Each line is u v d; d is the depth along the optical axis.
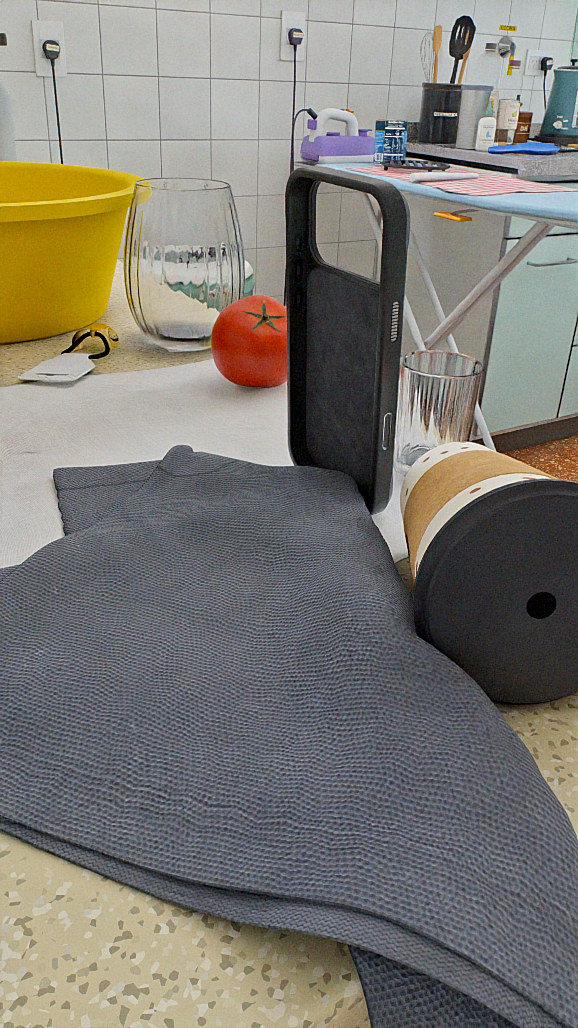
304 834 0.225
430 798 0.228
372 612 0.284
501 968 0.192
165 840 0.232
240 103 2.267
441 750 0.240
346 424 0.415
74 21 1.974
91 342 0.653
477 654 0.279
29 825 0.236
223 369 0.552
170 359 0.623
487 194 1.769
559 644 0.279
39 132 2.038
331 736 0.256
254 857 0.222
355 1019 0.206
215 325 0.552
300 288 0.410
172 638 0.306
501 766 0.235
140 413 0.523
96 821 0.238
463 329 2.431
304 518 0.362
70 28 1.976
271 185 2.418
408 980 0.203
